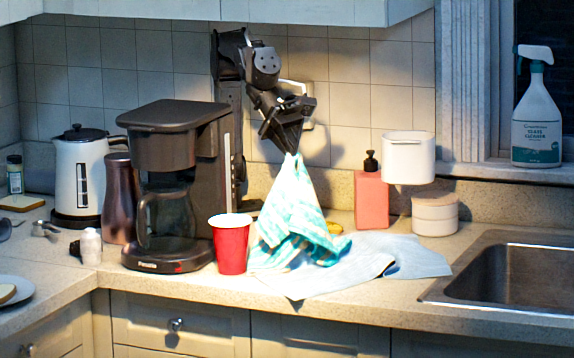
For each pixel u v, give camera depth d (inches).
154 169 119.98
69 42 150.56
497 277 123.36
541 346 105.77
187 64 143.93
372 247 121.67
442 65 129.95
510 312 106.49
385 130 134.32
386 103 133.90
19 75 154.37
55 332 121.15
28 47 153.26
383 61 133.47
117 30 147.43
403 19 123.11
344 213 135.92
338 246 121.05
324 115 137.25
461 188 130.78
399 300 111.04
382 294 112.70
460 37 128.97
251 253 121.78
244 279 118.34
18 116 154.76
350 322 113.66
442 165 130.42
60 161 135.76
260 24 139.29
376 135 134.85
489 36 130.20
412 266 117.75
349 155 136.52
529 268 122.29
